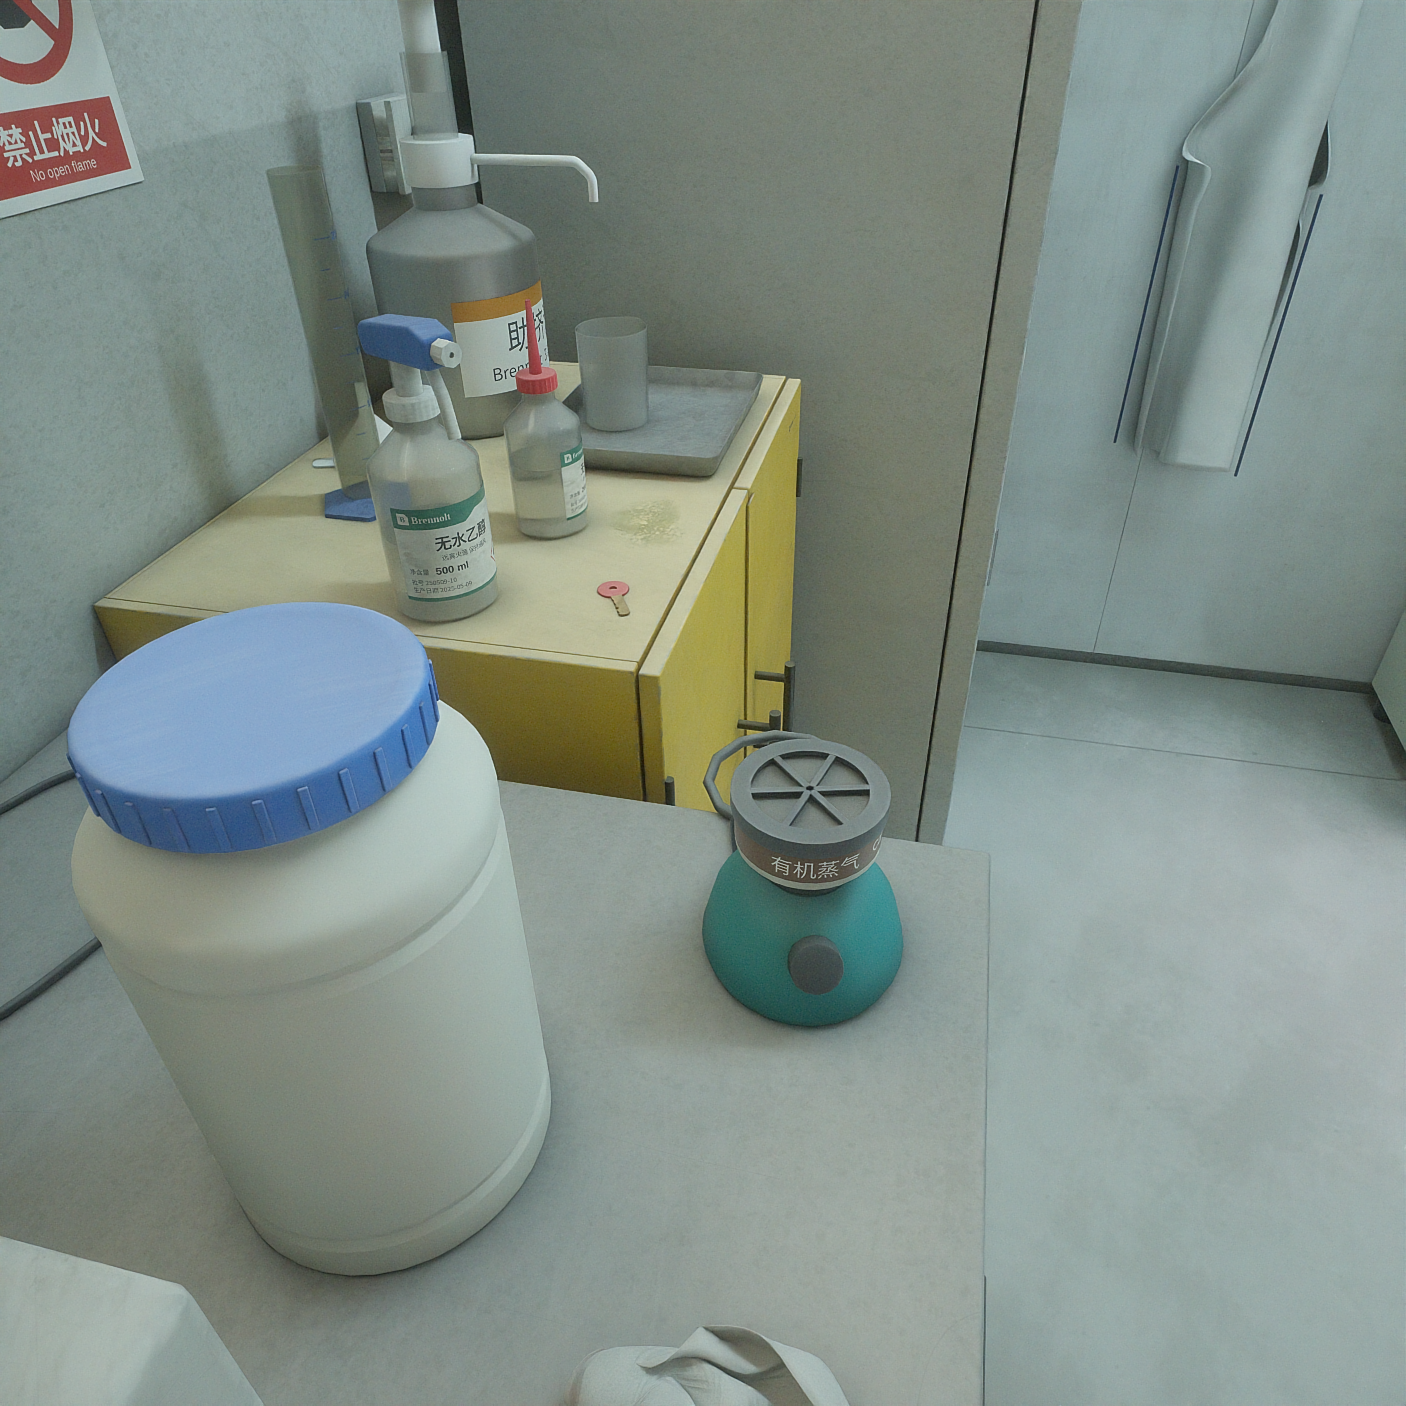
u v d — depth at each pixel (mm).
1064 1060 1495
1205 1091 1451
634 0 1067
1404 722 1989
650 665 707
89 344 753
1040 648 2334
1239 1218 1305
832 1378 397
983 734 2121
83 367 751
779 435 1076
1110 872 1798
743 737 737
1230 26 1624
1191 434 1881
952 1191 473
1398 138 1656
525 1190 476
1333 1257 1264
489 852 383
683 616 759
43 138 693
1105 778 2002
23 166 681
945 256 1139
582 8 1082
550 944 595
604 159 1163
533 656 715
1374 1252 1268
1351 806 1926
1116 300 1887
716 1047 537
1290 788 1970
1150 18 1641
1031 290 1138
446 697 753
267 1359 420
